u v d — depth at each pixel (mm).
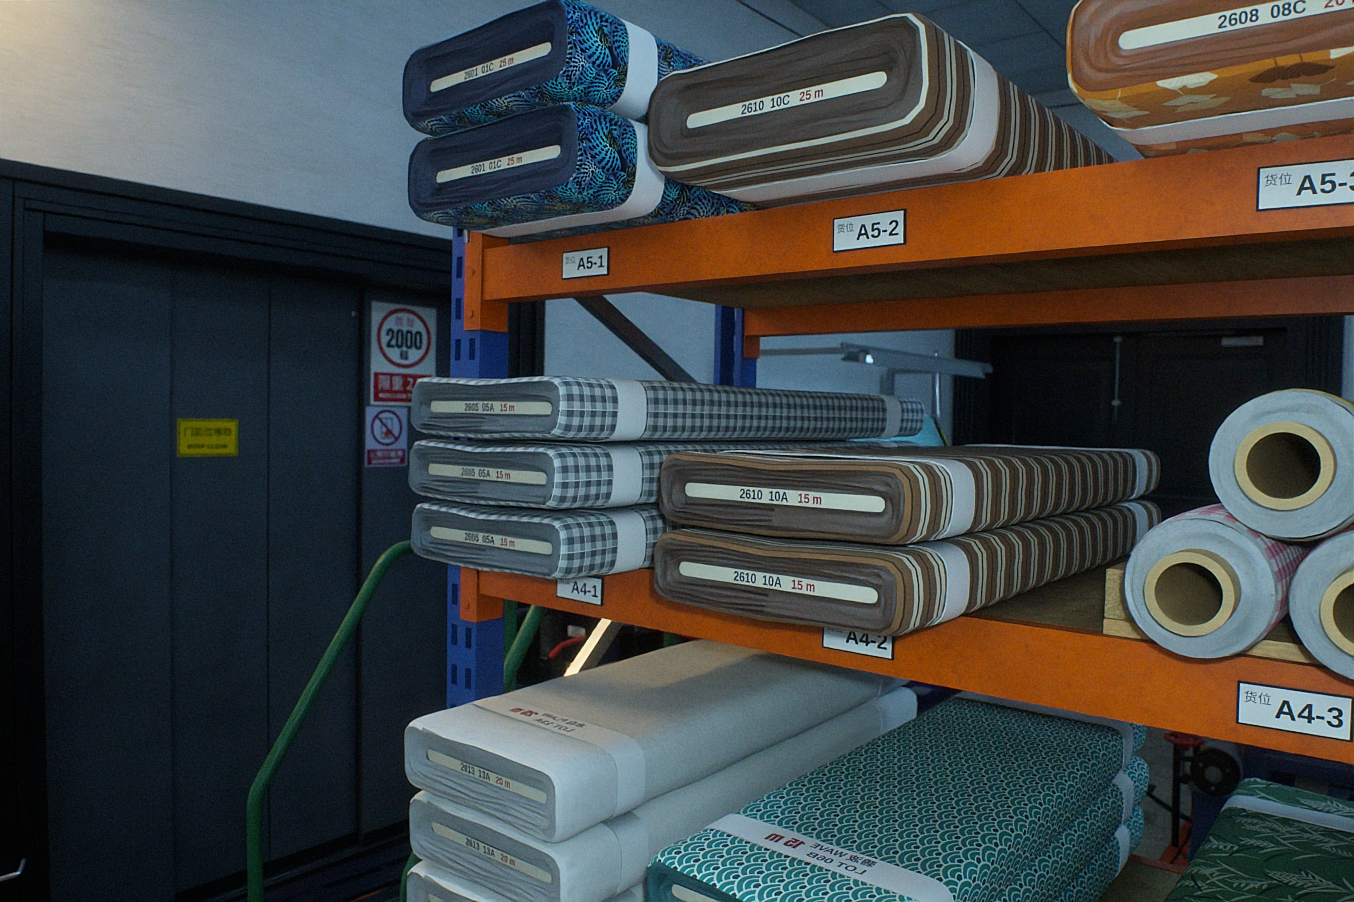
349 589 3580
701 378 4696
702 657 1303
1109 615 723
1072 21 588
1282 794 1121
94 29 2561
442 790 987
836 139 693
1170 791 4336
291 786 3421
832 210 856
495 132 926
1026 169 792
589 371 4099
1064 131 851
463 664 1187
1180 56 555
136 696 2960
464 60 951
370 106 3236
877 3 5172
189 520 3112
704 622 952
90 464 2836
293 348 3372
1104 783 1094
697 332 4659
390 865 3183
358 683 3607
